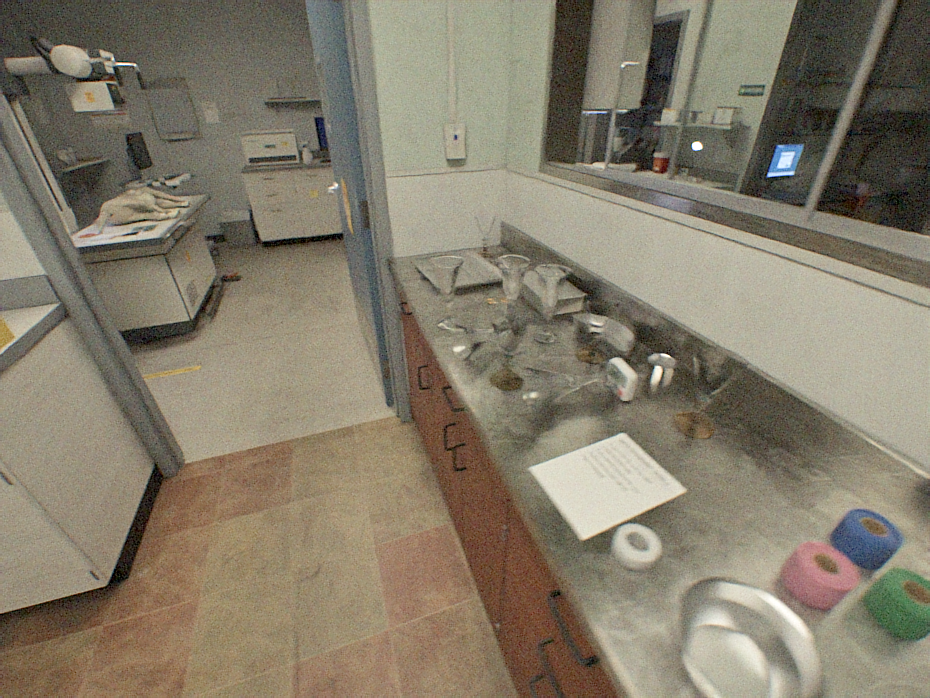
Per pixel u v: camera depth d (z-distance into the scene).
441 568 1.428
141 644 1.219
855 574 0.461
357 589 1.368
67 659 1.178
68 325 1.345
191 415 2.168
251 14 4.048
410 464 1.850
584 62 1.216
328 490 1.730
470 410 0.823
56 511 1.134
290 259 4.372
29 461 1.074
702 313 0.856
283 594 1.355
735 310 0.781
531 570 0.747
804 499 0.611
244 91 4.350
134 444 1.611
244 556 1.474
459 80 1.403
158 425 1.711
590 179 1.119
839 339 0.617
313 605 1.324
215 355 2.696
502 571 0.945
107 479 1.396
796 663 0.404
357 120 1.427
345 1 1.220
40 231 1.211
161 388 2.384
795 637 0.412
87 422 1.350
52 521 1.113
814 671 0.382
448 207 1.619
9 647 1.201
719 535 0.565
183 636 1.241
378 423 2.092
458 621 1.277
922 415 0.533
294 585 1.381
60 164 3.574
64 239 1.296
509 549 0.857
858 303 0.584
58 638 1.228
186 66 4.083
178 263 2.786
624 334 1.020
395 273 1.477
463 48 1.357
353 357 2.643
